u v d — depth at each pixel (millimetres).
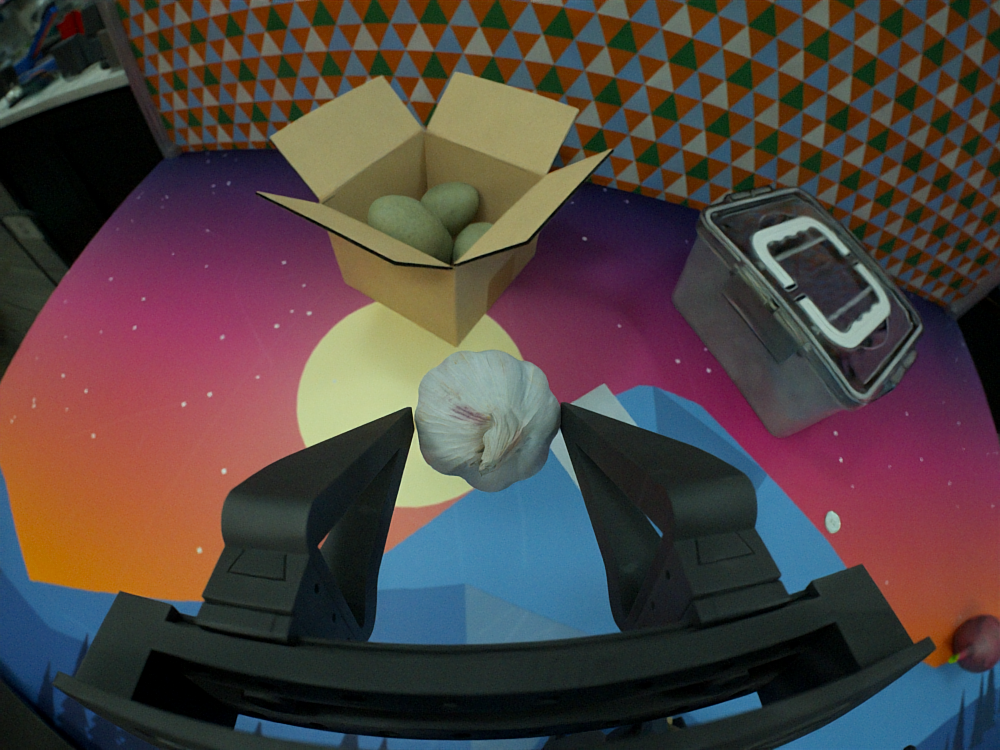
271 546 67
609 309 440
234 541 66
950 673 240
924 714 221
